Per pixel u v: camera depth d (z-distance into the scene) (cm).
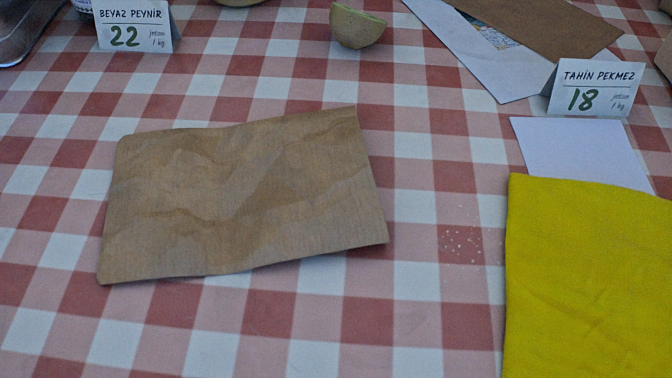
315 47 51.5
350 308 33.1
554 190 38.5
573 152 42.3
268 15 55.4
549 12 56.8
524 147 42.6
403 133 43.6
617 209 37.4
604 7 58.7
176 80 48.0
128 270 33.7
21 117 44.8
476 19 55.4
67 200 38.5
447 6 57.0
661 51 49.5
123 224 35.9
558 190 38.5
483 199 39.0
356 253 35.8
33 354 30.3
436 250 36.0
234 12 55.9
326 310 33.0
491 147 42.6
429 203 38.7
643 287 33.2
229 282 34.2
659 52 49.8
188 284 34.0
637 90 48.3
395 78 48.4
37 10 52.5
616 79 43.4
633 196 37.7
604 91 44.1
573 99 44.6
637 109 46.4
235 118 44.6
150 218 36.1
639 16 57.7
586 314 31.9
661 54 49.5
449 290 34.0
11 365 29.8
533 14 56.3
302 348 31.3
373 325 32.3
